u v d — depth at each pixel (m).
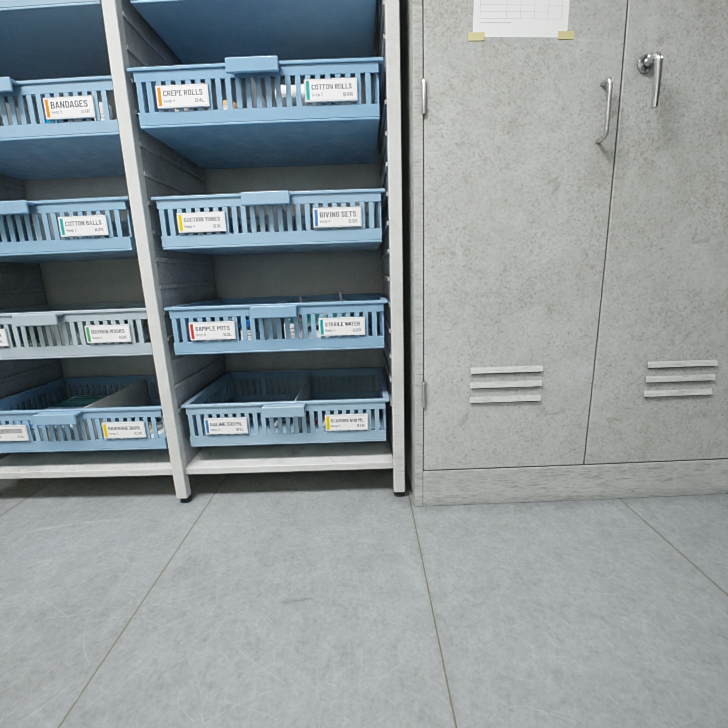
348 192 0.989
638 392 1.039
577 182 0.918
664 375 1.029
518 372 1.031
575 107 0.880
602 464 1.089
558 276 0.968
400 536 0.989
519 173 0.912
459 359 1.015
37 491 1.249
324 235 1.016
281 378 1.505
